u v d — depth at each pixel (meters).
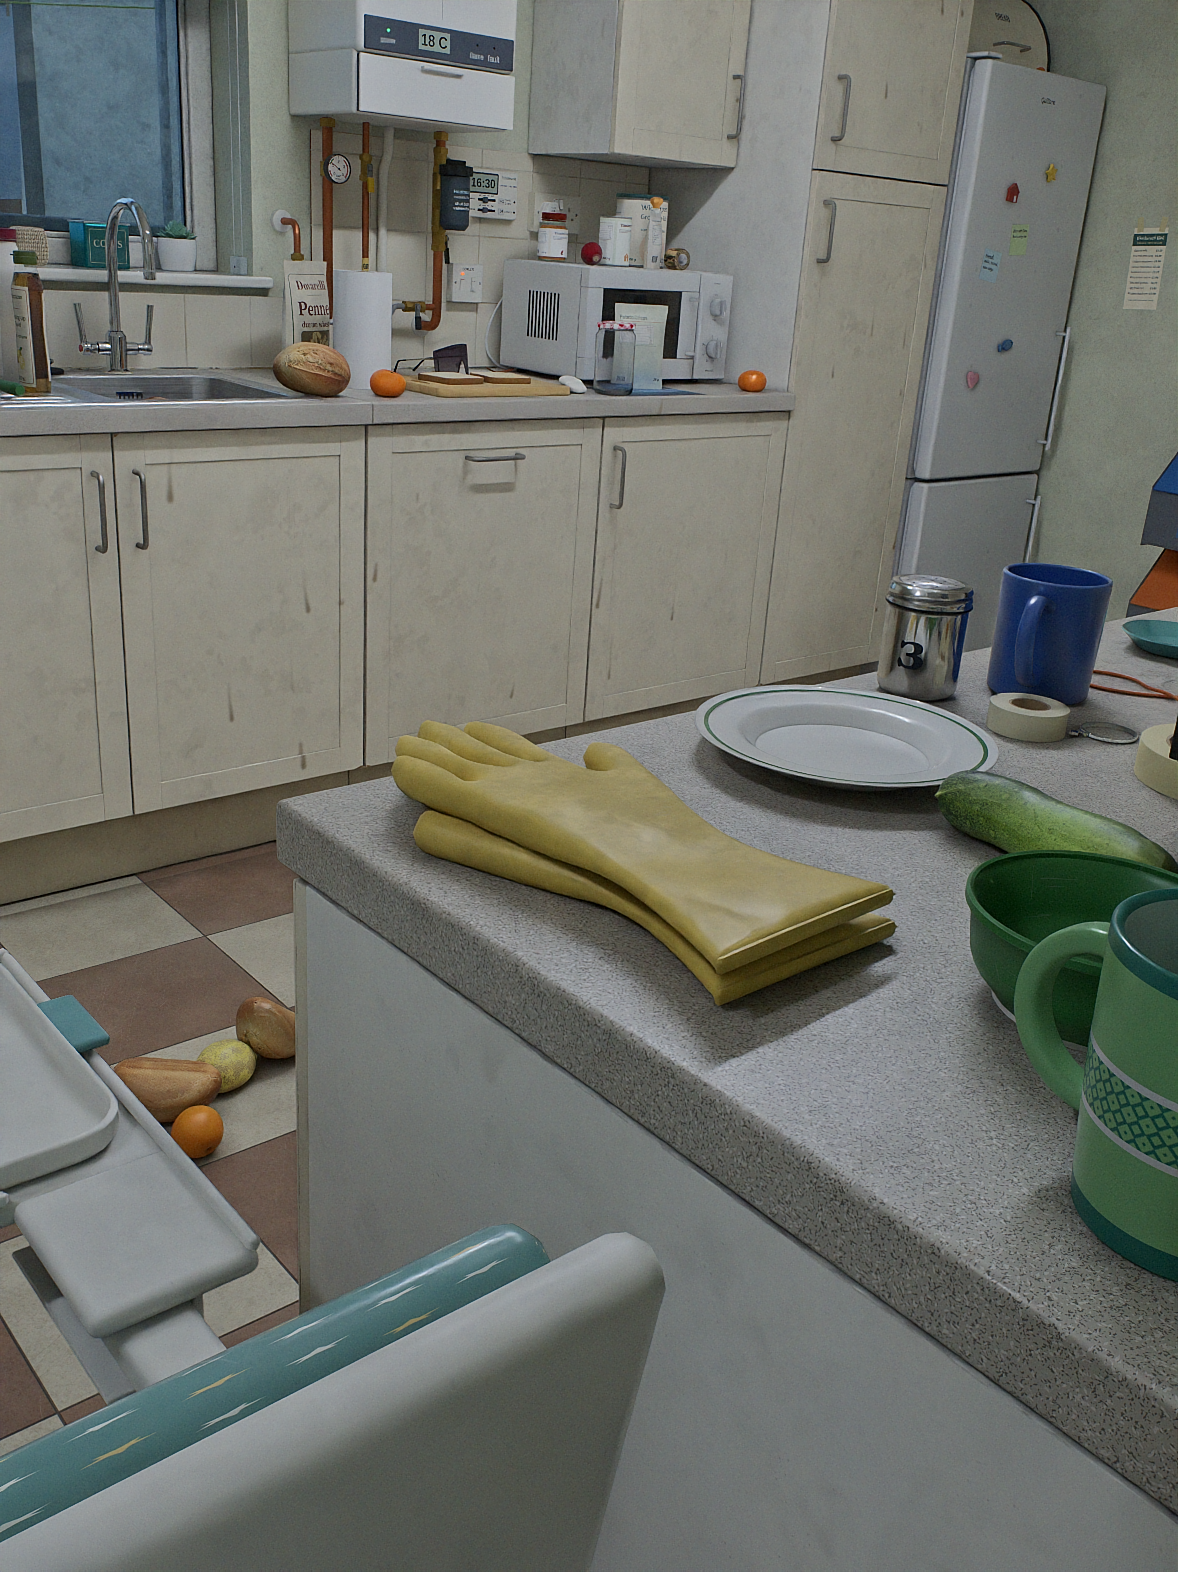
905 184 3.429
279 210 3.020
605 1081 0.608
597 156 3.317
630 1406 0.349
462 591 2.954
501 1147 0.685
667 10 3.134
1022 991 0.528
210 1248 0.677
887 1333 0.504
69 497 2.362
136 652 2.524
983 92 3.470
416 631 2.909
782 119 3.274
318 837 0.772
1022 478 4.098
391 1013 0.745
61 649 2.436
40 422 2.270
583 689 3.267
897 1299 0.497
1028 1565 0.474
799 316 3.347
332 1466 0.274
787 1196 0.532
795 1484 0.560
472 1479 0.310
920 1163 0.520
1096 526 4.087
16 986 0.858
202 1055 2.057
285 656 2.730
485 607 3.007
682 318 3.339
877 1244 0.500
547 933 0.672
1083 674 1.072
